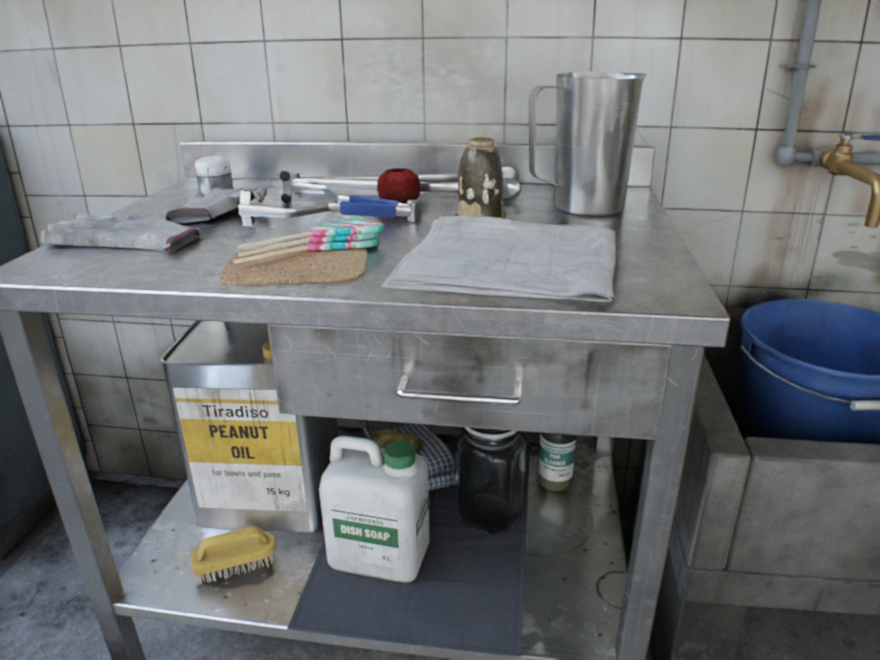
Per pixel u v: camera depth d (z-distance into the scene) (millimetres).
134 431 1681
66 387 1631
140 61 1276
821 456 858
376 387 790
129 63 1281
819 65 1108
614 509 1249
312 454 1154
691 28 1115
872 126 1135
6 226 1408
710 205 1237
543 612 1033
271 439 1122
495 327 721
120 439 1700
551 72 1179
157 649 1251
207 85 1278
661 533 826
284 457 1136
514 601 1052
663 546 834
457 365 761
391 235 947
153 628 1296
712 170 1209
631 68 1157
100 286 783
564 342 730
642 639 908
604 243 862
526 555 1145
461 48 1184
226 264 836
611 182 997
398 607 1044
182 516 1244
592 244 863
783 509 887
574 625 1009
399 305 726
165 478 1733
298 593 1074
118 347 1576
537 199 1122
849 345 1160
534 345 736
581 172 994
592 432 773
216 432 1123
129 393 1630
